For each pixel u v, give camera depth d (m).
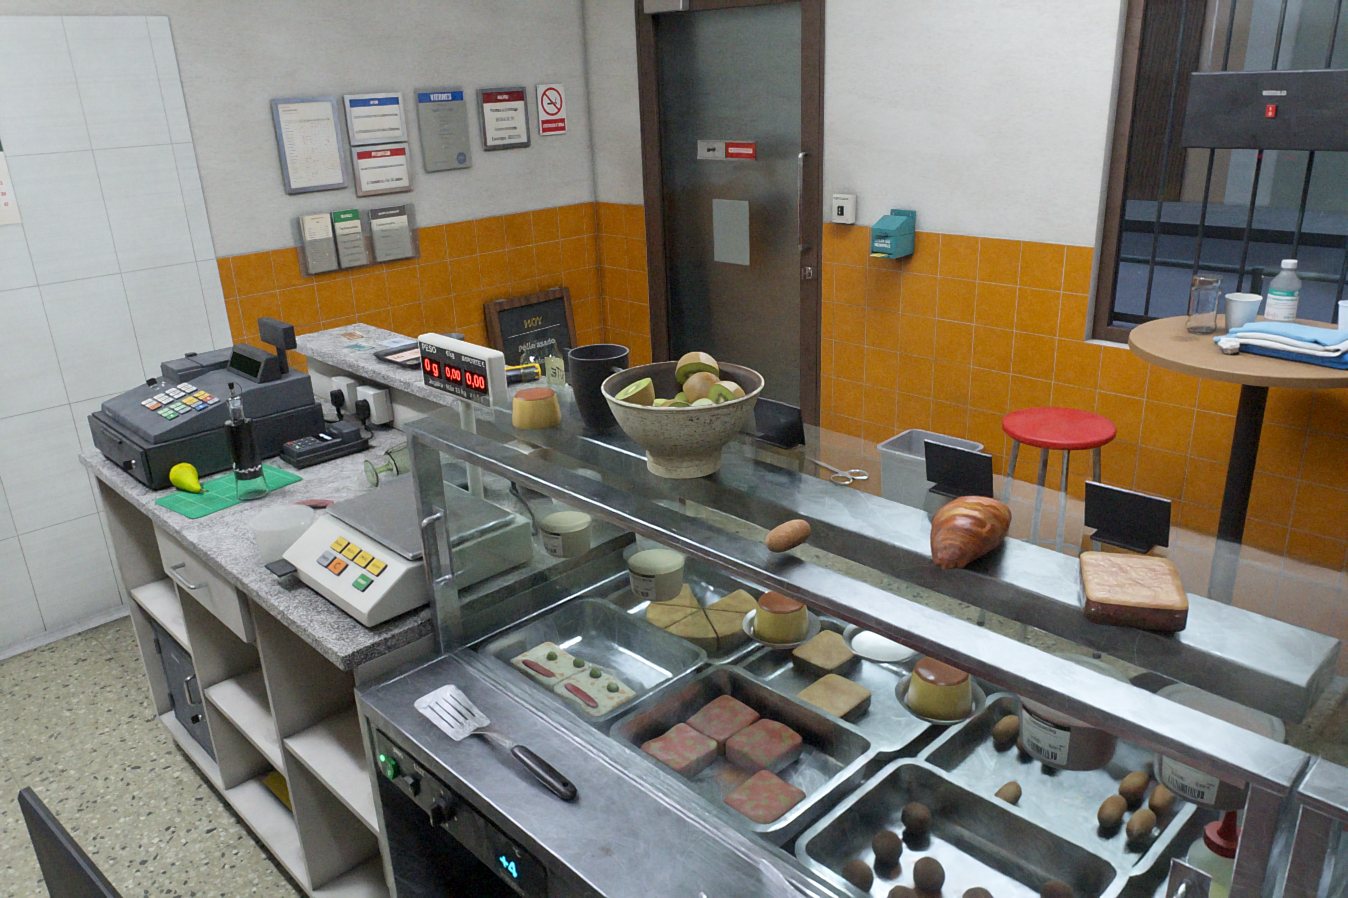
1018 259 3.320
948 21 3.277
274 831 2.407
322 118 3.777
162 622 2.567
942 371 3.647
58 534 3.482
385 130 3.959
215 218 3.609
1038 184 3.210
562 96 4.500
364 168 3.935
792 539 1.091
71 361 3.388
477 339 4.487
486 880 1.834
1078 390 3.295
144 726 3.031
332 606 1.770
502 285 4.513
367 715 1.608
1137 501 1.058
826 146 3.750
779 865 1.234
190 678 2.538
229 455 2.407
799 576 1.063
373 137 3.931
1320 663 0.881
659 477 1.400
